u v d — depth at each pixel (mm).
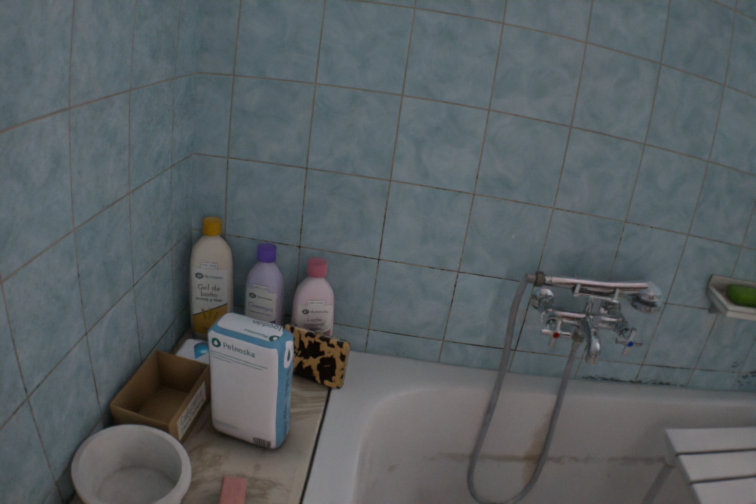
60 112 521
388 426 966
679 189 900
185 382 865
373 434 919
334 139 933
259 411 749
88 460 621
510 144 906
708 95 827
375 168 945
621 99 854
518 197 940
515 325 1033
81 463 600
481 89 877
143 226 799
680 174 889
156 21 703
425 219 971
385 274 1018
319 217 988
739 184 879
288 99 913
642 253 954
